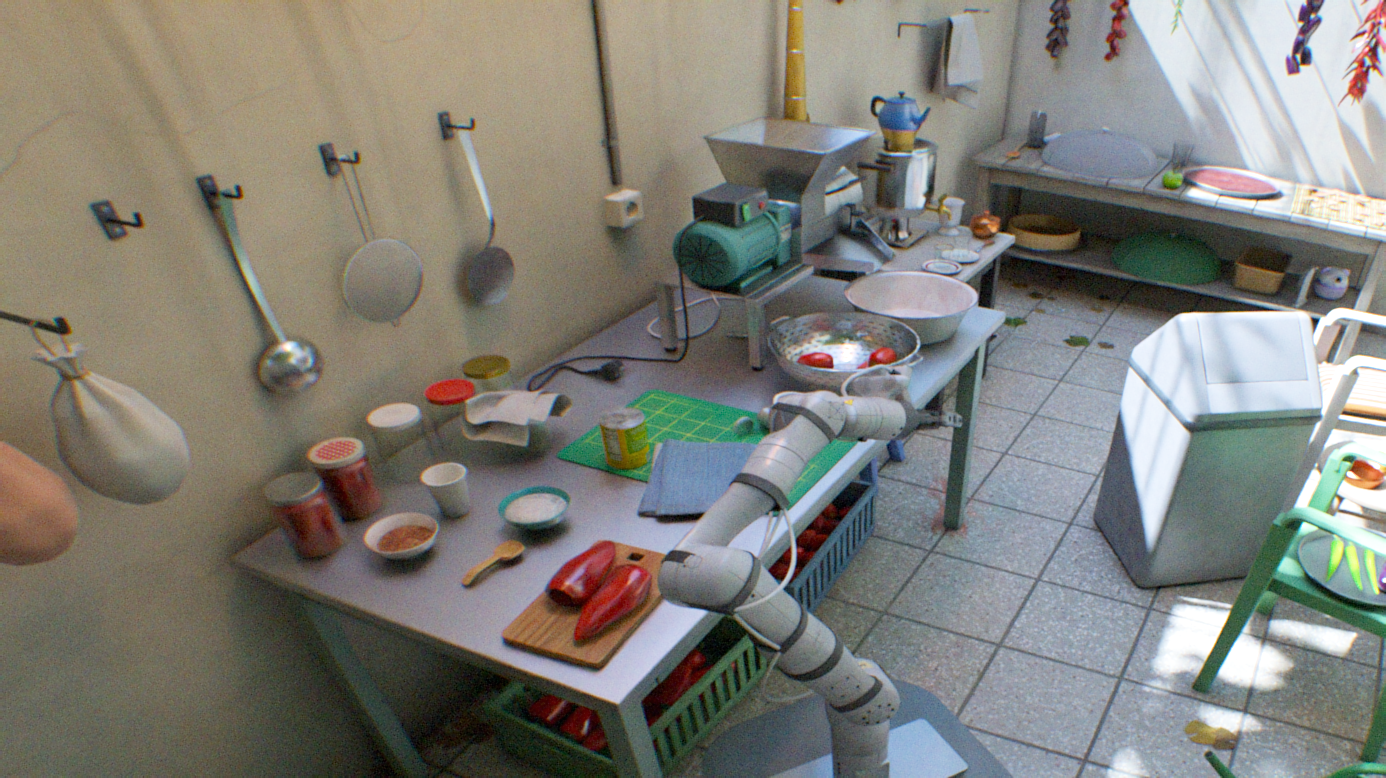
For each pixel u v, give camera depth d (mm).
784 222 1970
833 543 2437
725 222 1827
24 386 1072
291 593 1474
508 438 1634
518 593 1401
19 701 1182
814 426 1294
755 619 1188
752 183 1963
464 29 1470
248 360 1342
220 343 1290
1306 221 3459
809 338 2014
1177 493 2371
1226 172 3817
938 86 3260
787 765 1713
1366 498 2326
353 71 1321
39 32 977
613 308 2150
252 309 1318
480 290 1714
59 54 997
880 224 3013
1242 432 2271
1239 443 2296
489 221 1623
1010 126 4133
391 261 1447
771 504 1254
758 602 1167
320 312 1433
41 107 998
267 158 1252
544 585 1420
